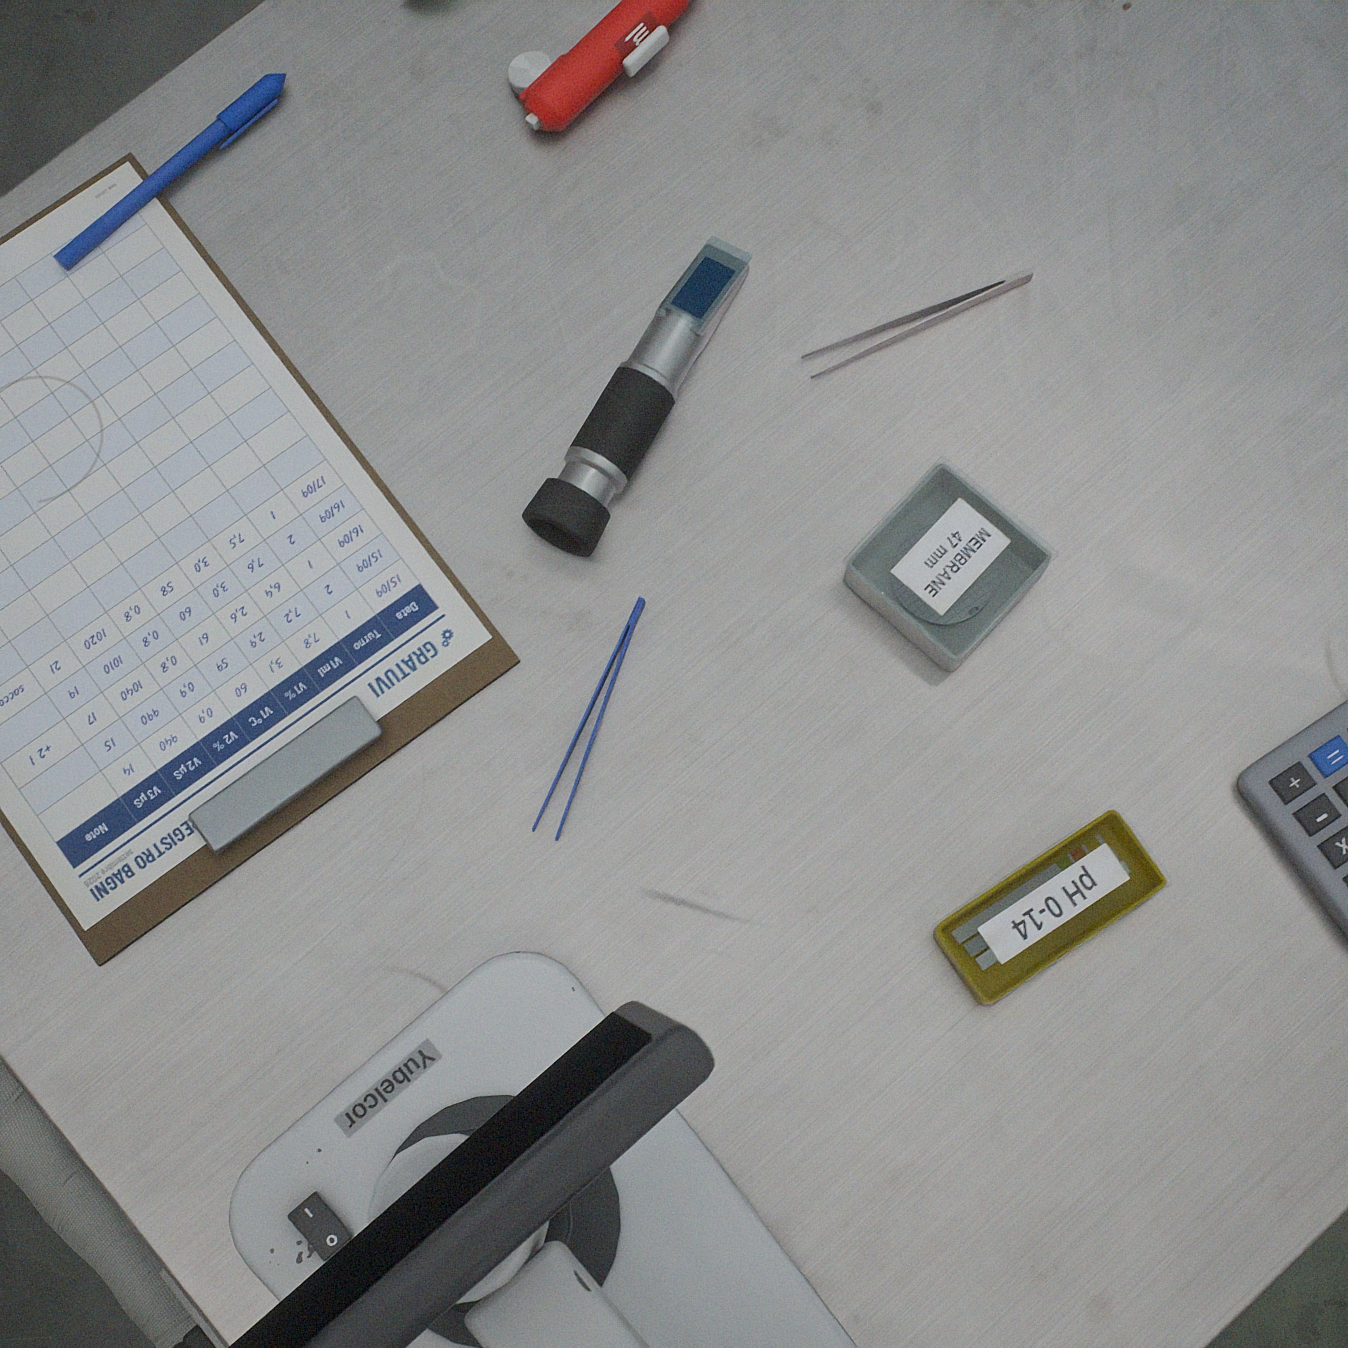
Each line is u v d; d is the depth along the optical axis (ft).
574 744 3.097
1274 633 3.145
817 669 3.137
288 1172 2.863
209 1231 2.941
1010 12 3.409
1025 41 3.396
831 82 3.380
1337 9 3.405
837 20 3.408
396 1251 1.932
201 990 3.025
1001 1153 2.959
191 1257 2.933
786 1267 2.829
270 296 3.295
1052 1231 2.932
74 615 3.152
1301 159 3.339
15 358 3.257
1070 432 3.227
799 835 3.074
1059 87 3.374
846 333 3.271
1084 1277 2.916
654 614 3.160
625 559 3.182
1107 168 3.338
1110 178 3.334
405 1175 2.271
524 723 3.120
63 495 3.200
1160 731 3.109
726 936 3.038
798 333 3.272
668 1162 2.864
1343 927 3.013
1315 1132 2.962
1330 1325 5.555
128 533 3.184
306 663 3.131
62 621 3.150
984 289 3.266
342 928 3.046
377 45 3.404
